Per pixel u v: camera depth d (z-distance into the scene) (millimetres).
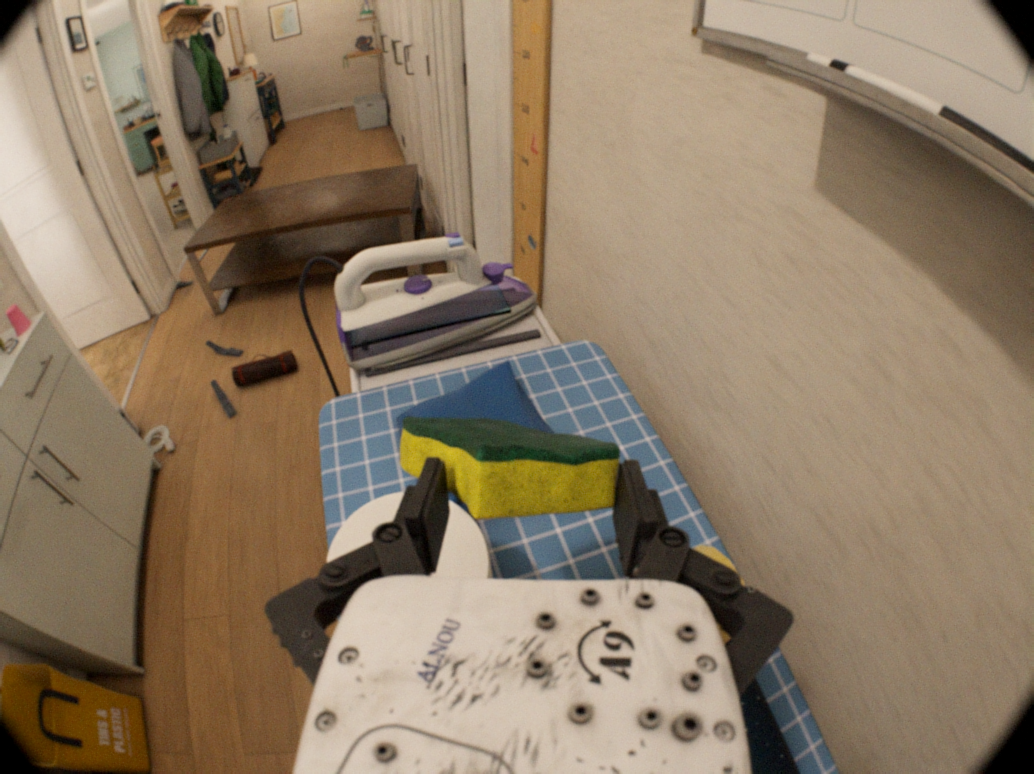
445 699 75
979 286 146
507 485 154
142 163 4445
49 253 1510
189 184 2642
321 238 2267
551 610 100
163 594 1091
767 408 354
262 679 961
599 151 520
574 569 387
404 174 2152
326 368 601
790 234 281
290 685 962
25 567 583
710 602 119
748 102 272
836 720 272
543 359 573
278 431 1573
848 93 144
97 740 558
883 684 224
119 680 852
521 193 821
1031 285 113
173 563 1172
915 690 190
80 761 458
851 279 238
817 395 293
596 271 629
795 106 232
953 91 115
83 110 1219
